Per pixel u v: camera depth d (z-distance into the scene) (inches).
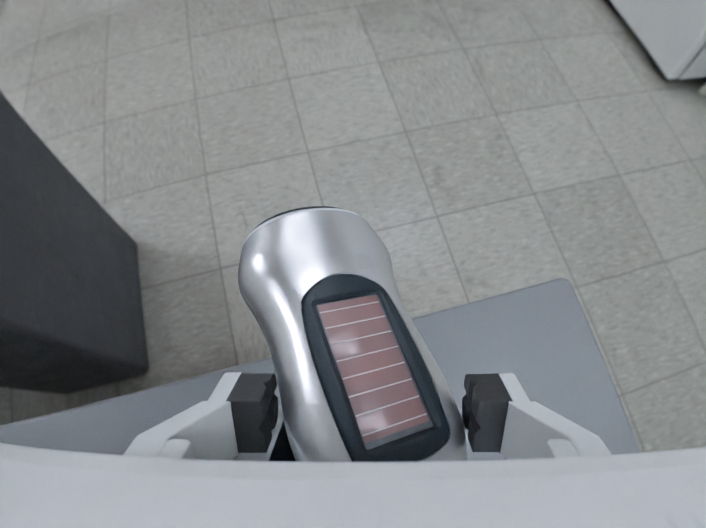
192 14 55.30
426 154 48.80
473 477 2.92
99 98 49.72
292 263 5.23
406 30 55.61
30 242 24.56
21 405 37.15
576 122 51.73
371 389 4.62
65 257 28.55
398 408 4.59
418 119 50.45
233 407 4.32
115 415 10.58
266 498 2.69
